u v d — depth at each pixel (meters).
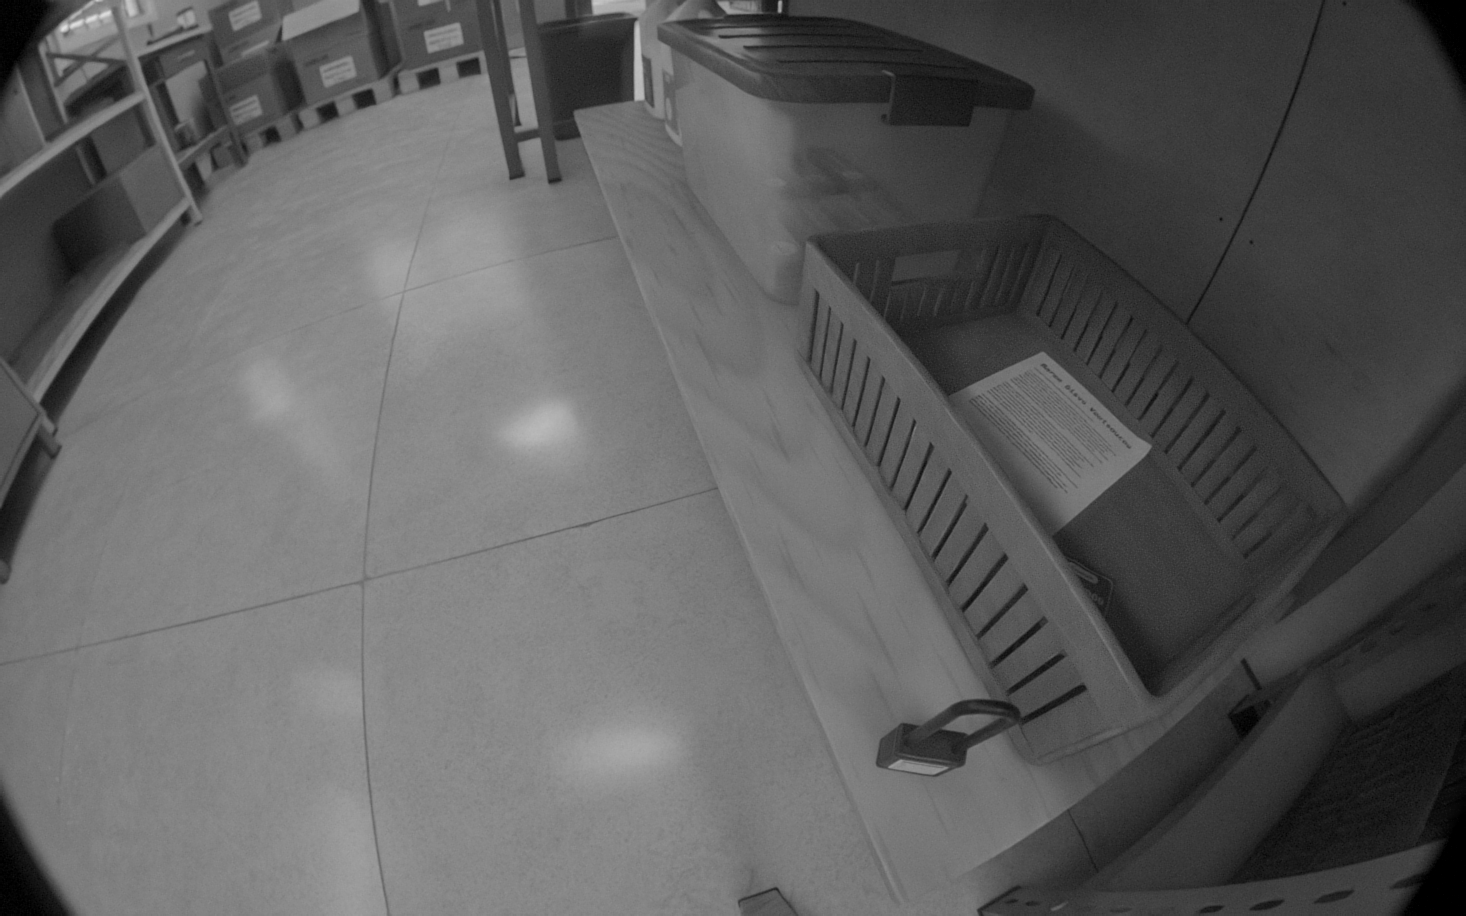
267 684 0.426
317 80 1.888
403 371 0.737
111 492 0.573
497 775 0.402
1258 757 0.272
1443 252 0.163
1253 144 0.307
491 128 1.514
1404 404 0.229
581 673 0.469
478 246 0.972
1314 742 0.265
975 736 0.219
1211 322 0.420
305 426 0.668
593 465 0.625
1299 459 0.264
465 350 0.763
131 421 0.685
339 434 0.657
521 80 2.003
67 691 0.346
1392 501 0.222
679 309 0.551
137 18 0.996
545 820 0.380
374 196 1.217
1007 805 0.257
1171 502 0.379
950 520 0.308
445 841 0.358
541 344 0.767
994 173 0.663
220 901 0.263
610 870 0.357
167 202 1.153
